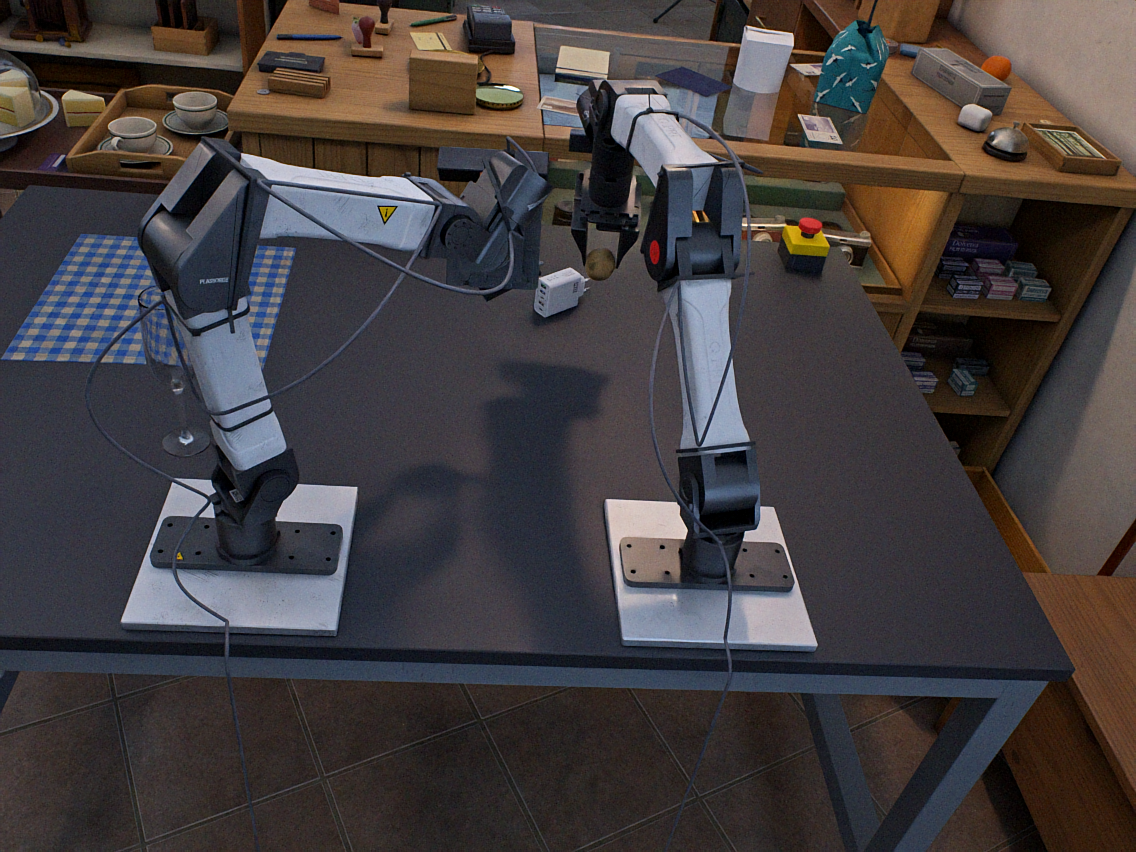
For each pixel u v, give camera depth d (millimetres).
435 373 1389
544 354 1454
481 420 1318
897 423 1416
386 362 1396
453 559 1118
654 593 1093
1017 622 1137
